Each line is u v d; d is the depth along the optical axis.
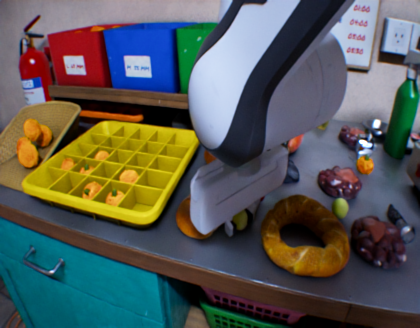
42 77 1.086
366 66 0.796
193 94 0.221
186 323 0.656
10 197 0.545
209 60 0.199
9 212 0.522
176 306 0.562
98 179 0.532
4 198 0.541
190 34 0.657
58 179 0.524
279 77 0.163
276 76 0.161
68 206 0.501
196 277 0.410
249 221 0.466
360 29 0.761
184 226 0.444
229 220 0.424
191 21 0.927
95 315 0.605
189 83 0.232
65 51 0.791
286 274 0.388
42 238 0.535
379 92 0.824
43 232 0.504
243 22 0.166
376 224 0.412
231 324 0.647
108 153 0.635
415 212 0.490
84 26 1.060
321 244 0.434
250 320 0.553
